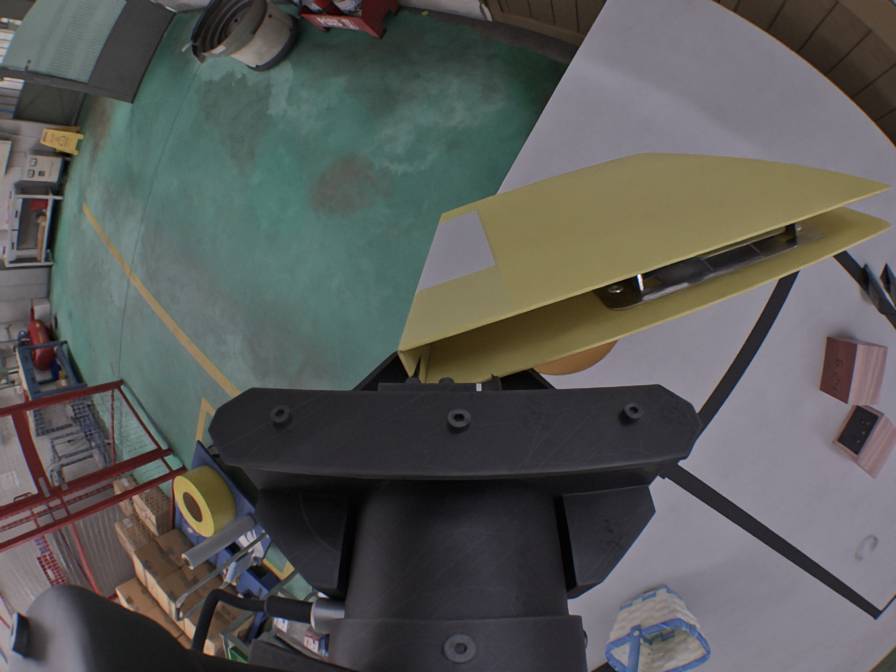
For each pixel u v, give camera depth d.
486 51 1.228
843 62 0.336
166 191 2.002
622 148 0.453
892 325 0.300
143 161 2.121
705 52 0.375
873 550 0.301
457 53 1.268
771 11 0.396
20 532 1.526
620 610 0.495
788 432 0.401
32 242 3.120
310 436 0.073
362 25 1.261
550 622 0.058
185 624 1.678
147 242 2.133
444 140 1.337
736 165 0.174
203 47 1.315
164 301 2.091
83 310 2.822
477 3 1.091
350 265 1.537
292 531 0.086
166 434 2.291
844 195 0.084
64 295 3.137
